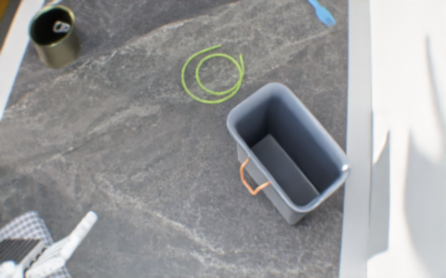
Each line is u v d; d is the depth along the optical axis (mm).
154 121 1054
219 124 1051
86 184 998
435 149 641
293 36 1143
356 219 969
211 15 1167
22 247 598
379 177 934
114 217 970
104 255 940
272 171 1005
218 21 1159
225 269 930
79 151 1027
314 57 1120
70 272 925
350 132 1045
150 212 975
